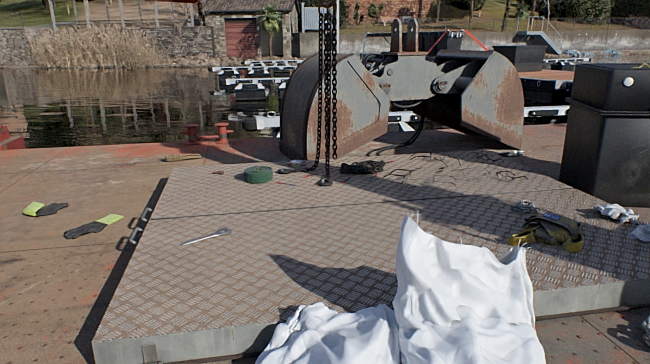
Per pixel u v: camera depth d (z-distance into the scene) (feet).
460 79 13.106
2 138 17.575
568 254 6.266
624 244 6.546
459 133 16.367
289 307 5.104
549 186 9.104
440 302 4.201
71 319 5.685
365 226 7.274
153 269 5.986
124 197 10.086
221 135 15.221
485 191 8.854
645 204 9.096
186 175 10.125
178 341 4.729
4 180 11.430
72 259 7.247
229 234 7.034
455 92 13.394
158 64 92.477
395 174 10.021
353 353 4.027
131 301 5.257
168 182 9.641
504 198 8.459
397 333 4.438
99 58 91.374
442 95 15.372
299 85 12.419
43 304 6.015
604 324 5.464
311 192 8.911
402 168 10.474
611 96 8.630
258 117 20.315
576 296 5.506
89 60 94.173
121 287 5.558
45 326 5.552
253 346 4.905
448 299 4.285
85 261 7.177
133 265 6.099
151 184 10.982
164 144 15.184
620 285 5.580
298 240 6.797
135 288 5.532
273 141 15.433
